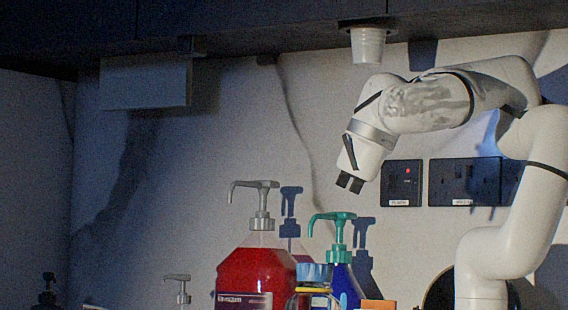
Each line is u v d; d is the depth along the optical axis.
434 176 2.574
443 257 2.557
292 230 2.761
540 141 2.167
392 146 2.188
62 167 3.107
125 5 2.594
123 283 3.010
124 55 2.913
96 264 3.061
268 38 2.658
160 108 2.995
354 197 2.683
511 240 2.132
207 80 2.925
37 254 3.043
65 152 3.115
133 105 2.904
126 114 3.051
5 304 2.970
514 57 2.279
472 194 2.524
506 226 2.143
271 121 2.817
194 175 2.922
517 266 2.134
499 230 2.157
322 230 2.720
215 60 2.918
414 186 2.597
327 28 2.537
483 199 2.510
